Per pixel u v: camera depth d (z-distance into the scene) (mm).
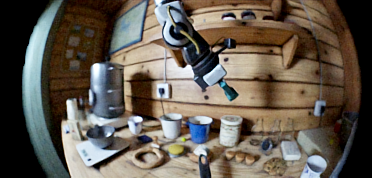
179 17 174
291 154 219
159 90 629
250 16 335
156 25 692
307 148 211
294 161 196
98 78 428
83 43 752
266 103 456
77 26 582
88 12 655
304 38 234
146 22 726
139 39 732
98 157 221
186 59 209
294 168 166
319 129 236
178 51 557
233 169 264
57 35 332
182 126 652
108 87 465
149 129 571
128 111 881
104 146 270
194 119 522
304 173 94
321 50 257
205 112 587
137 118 540
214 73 212
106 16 958
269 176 188
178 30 168
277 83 425
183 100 635
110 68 444
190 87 612
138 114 821
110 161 246
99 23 894
